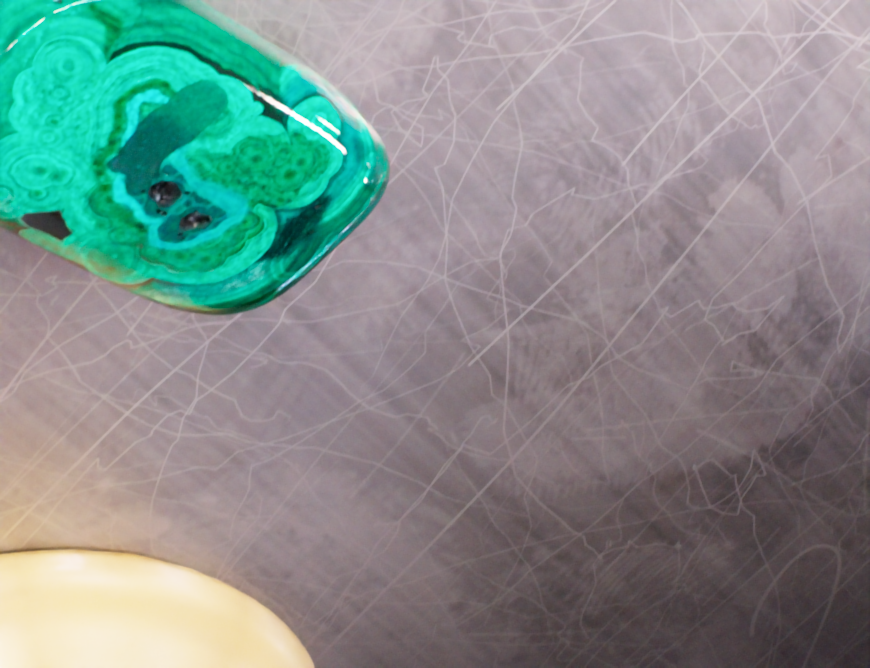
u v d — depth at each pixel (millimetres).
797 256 296
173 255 243
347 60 259
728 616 332
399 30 259
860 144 289
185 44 230
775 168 287
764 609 334
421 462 297
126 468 283
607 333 294
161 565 291
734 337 301
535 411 298
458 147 271
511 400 295
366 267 276
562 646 325
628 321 294
